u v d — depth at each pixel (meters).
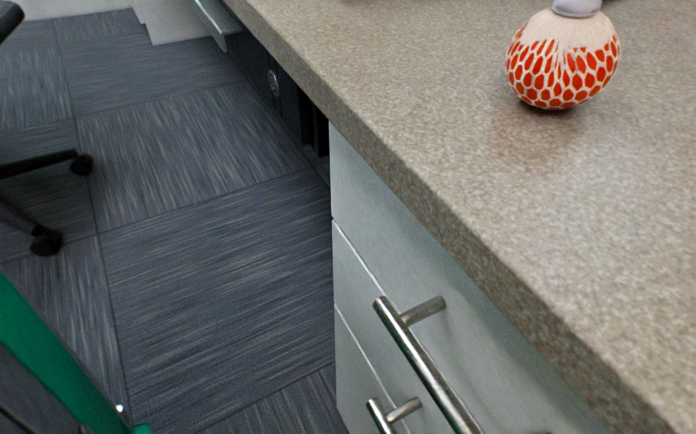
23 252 1.148
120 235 1.192
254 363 0.941
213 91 1.726
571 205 0.224
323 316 1.021
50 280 1.088
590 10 0.245
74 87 1.721
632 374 0.163
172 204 1.278
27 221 1.108
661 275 0.194
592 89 0.257
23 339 0.302
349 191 0.402
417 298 0.347
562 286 0.189
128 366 0.936
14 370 0.259
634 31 0.371
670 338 0.173
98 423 0.391
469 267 0.226
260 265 1.124
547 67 0.252
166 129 1.540
